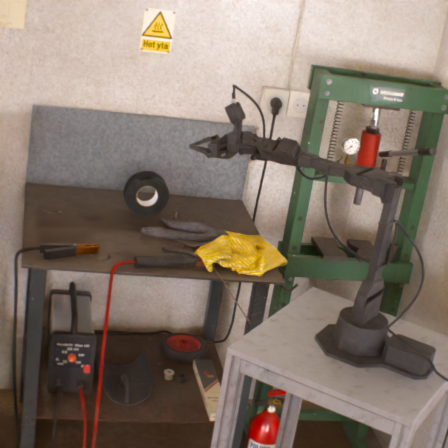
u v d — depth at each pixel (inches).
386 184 86.59
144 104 119.33
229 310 133.43
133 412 110.36
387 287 124.95
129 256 103.11
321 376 86.61
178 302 131.16
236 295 130.31
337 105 113.61
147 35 115.96
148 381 113.95
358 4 120.51
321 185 129.19
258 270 103.78
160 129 119.93
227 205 123.31
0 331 126.80
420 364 88.84
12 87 114.64
